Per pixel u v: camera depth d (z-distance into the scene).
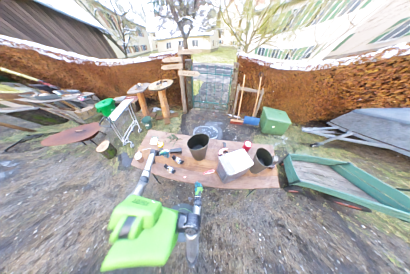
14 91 2.822
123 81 3.033
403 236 1.407
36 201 1.588
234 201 1.550
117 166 1.927
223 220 1.310
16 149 2.318
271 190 1.599
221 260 1.076
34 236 1.353
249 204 1.469
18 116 2.690
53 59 3.091
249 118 2.785
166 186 1.769
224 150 1.425
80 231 1.299
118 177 1.748
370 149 2.285
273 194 1.540
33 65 3.467
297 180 1.270
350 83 2.056
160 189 1.709
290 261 1.124
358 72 1.933
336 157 2.076
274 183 1.058
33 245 1.309
